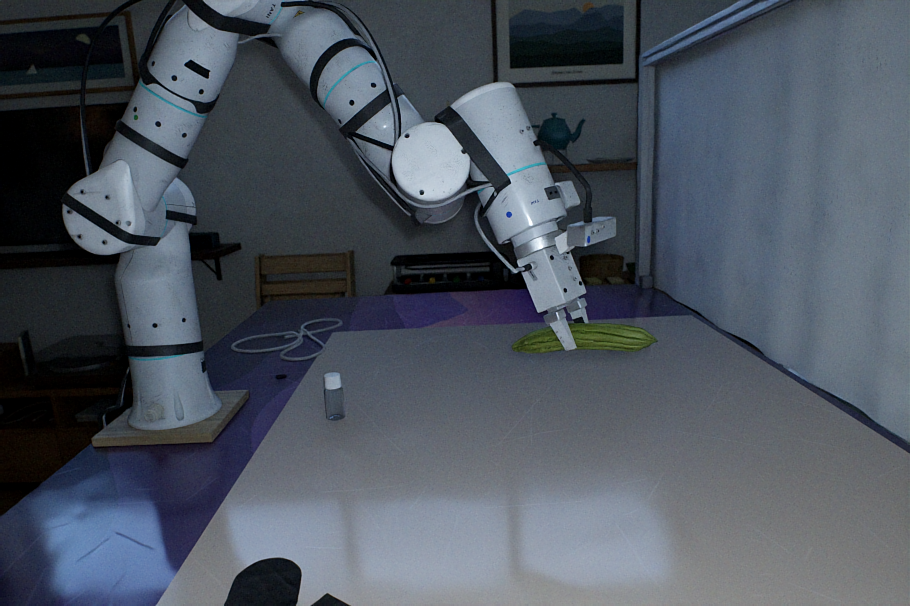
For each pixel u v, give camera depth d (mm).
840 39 1026
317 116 2679
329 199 2763
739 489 810
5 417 2721
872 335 996
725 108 1474
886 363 957
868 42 962
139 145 887
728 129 1460
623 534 726
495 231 807
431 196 774
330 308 1968
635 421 1033
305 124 2688
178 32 848
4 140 2523
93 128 2509
